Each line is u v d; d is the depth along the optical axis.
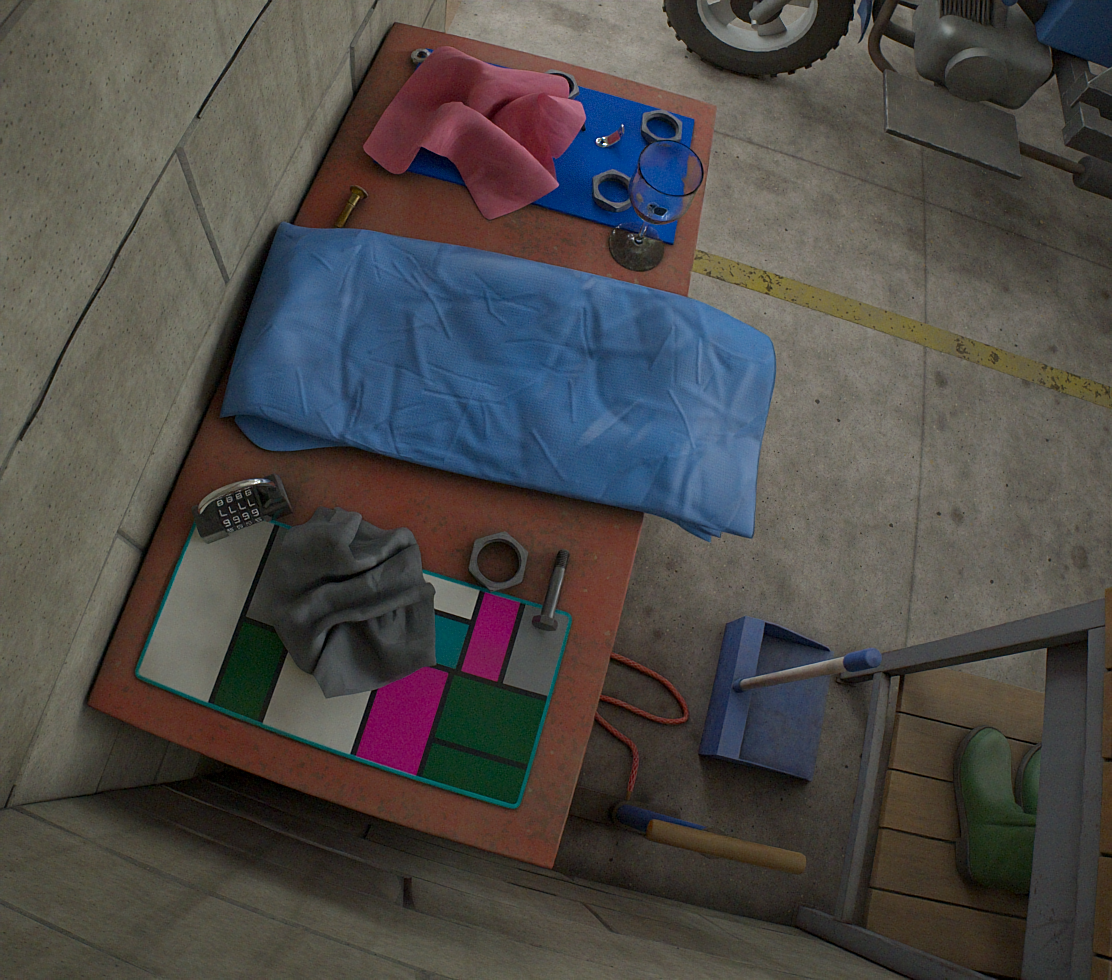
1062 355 1.919
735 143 2.180
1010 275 2.024
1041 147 2.244
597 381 0.814
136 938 0.416
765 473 1.769
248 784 1.293
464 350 0.830
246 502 0.744
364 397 0.805
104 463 0.637
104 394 0.607
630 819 1.318
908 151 2.202
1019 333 1.944
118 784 0.841
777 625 1.518
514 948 0.692
